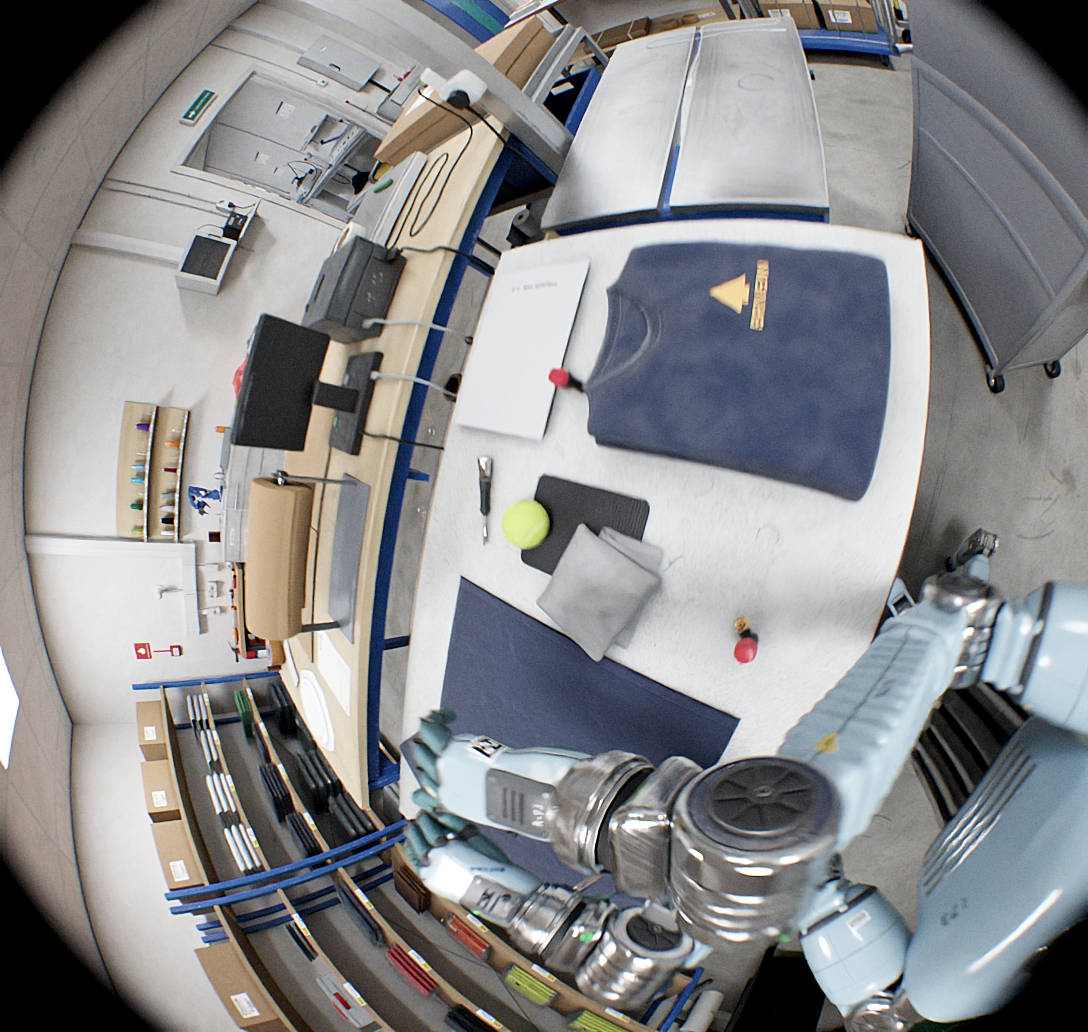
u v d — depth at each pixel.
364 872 1.436
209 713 1.663
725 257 0.356
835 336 0.298
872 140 0.698
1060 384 0.426
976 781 0.196
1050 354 0.383
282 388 0.579
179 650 1.803
